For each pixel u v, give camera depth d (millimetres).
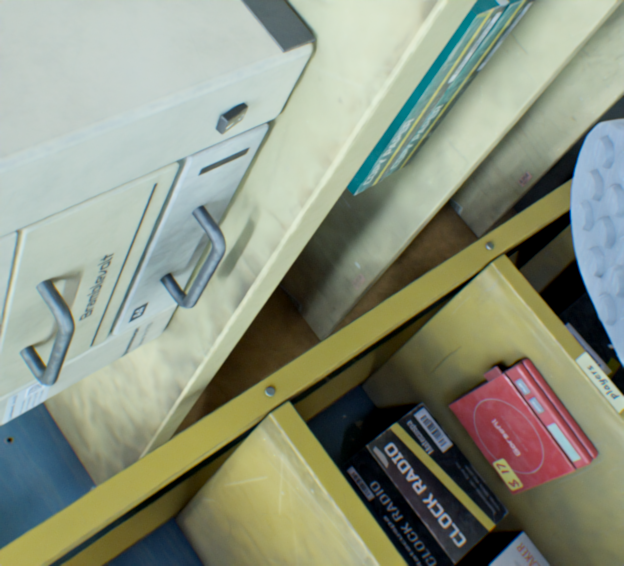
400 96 538
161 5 506
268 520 993
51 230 506
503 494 1261
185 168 560
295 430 897
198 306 787
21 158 425
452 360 1231
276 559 1017
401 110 945
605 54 1317
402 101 549
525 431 1137
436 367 1262
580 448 1083
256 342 1377
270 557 1027
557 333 1083
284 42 524
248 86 517
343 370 1393
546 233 1686
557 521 1199
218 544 1127
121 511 801
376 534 870
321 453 894
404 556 1305
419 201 1128
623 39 1287
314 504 900
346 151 561
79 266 576
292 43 525
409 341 1285
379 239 1215
